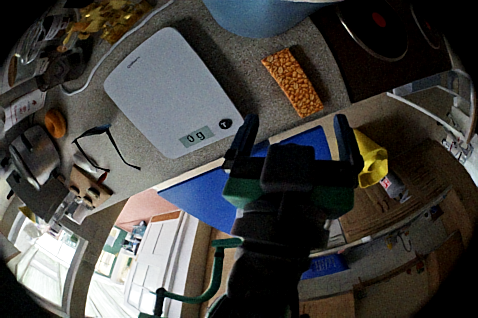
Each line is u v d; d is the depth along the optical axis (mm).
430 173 741
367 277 817
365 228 985
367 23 86
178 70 174
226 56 173
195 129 240
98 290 1321
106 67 169
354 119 1063
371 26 87
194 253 1558
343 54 149
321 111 220
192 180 315
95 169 341
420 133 974
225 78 197
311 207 67
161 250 1654
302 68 166
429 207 594
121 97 198
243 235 66
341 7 80
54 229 490
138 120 230
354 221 1118
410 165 1014
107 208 1005
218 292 1160
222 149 287
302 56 163
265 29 105
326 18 110
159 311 216
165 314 795
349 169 76
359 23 93
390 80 153
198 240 1739
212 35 150
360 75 167
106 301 1038
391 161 1292
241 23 94
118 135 272
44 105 192
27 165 167
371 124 1063
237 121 228
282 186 67
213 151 292
